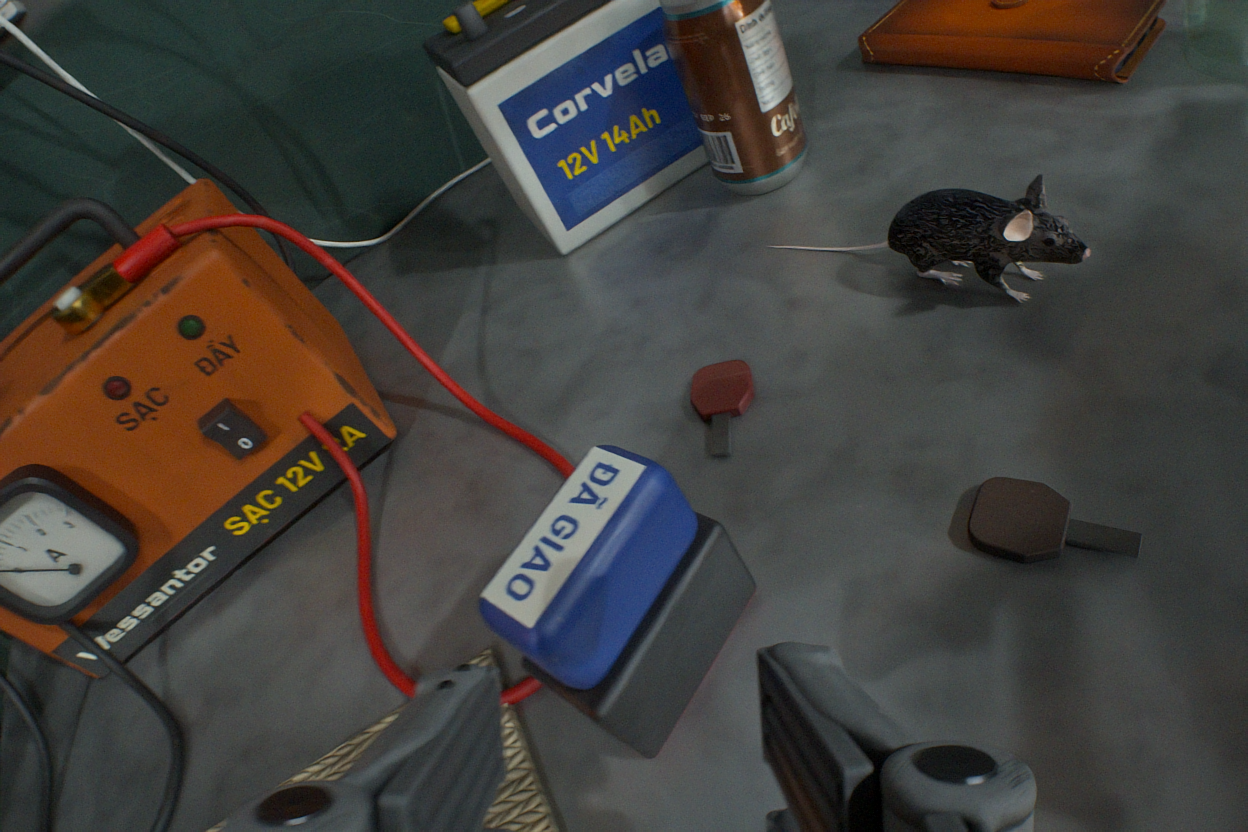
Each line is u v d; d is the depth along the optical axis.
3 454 0.242
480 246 0.452
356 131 0.495
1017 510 0.194
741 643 0.209
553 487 0.283
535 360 0.345
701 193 0.385
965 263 0.270
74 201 0.273
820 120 0.386
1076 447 0.205
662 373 0.301
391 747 0.084
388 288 0.467
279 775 0.243
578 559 0.154
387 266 0.491
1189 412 0.195
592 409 0.304
